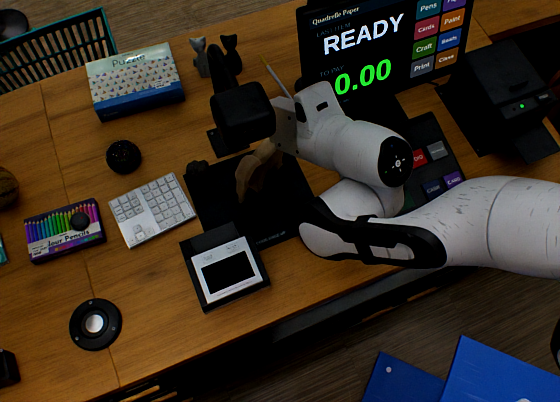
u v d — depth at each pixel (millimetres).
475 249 575
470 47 1291
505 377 1058
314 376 1822
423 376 1822
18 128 1149
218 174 1114
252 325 984
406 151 699
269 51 1264
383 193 733
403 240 613
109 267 1022
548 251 502
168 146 1142
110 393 940
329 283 1023
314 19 847
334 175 1126
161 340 967
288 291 1014
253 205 1086
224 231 1022
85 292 999
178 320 983
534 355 1876
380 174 683
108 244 1042
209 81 1220
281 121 856
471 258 589
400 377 1819
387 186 696
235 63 1194
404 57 988
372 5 874
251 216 1075
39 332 963
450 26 980
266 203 1088
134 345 961
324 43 888
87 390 924
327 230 707
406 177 709
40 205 1072
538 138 1092
